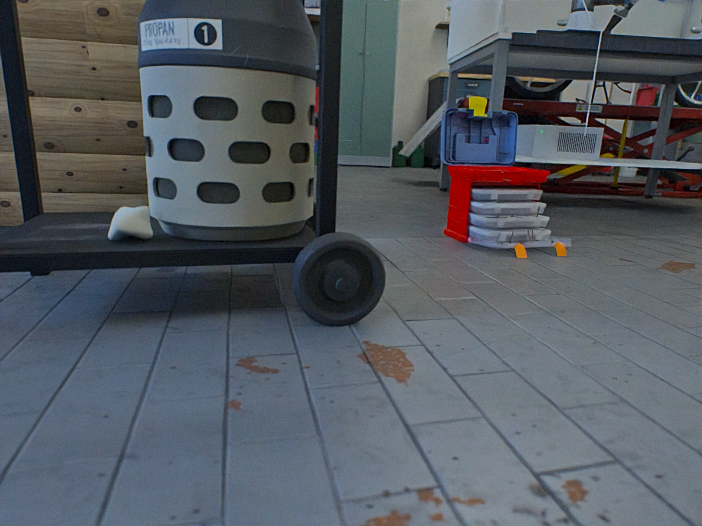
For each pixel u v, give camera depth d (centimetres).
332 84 75.0
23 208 96.4
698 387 66.3
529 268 123.6
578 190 304.0
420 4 468.8
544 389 64.0
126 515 40.5
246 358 68.8
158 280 101.3
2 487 42.9
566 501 44.3
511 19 268.1
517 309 93.5
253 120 76.0
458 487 45.4
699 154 481.0
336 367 67.4
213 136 75.1
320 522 40.7
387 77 436.9
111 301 88.2
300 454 49.1
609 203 263.7
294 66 78.3
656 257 142.0
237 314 84.8
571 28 198.8
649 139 477.0
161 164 78.9
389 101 442.6
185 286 98.3
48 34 119.9
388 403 59.0
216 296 93.3
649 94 481.2
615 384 66.1
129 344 71.6
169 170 78.2
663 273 124.6
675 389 65.5
